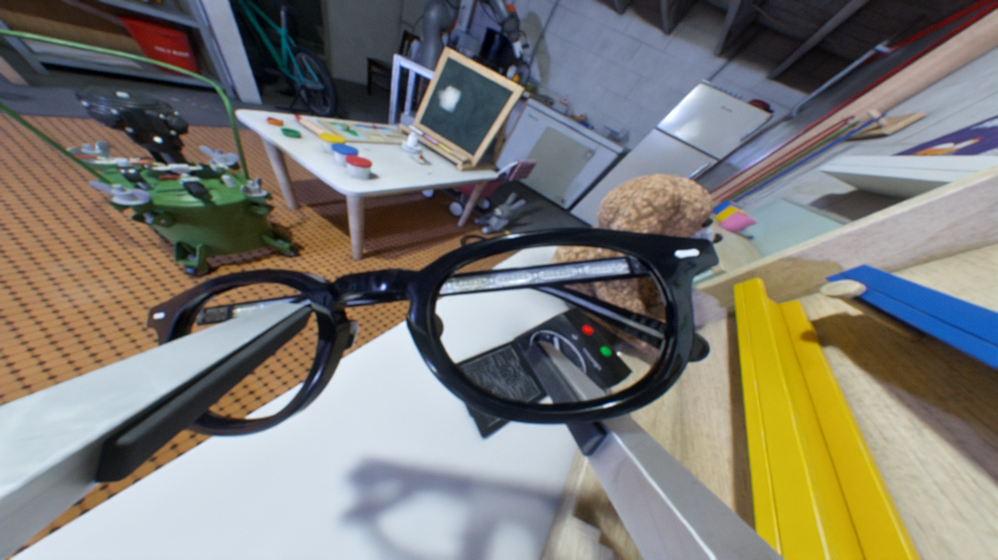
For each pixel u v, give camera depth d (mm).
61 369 524
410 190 905
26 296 583
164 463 487
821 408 142
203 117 1352
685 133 1638
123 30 1341
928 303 117
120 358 568
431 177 923
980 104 456
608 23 1957
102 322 600
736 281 246
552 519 137
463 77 988
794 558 84
